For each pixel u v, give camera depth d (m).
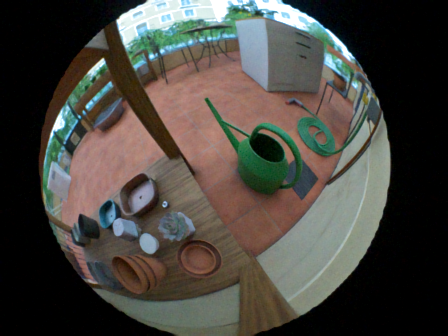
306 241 0.230
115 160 0.850
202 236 0.340
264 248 0.439
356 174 0.189
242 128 0.769
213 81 1.156
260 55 0.716
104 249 0.313
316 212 0.350
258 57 0.764
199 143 0.763
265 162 0.405
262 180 0.453
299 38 0.371
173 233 0.261
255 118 0.797
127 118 1.143
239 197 0.577
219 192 0.605
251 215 0.527
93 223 0.349
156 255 0.316
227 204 0.571
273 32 0.404
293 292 0.072
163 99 1.141
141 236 0.320
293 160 0.613
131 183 0.427
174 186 0.434
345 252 0.055
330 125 0.681
